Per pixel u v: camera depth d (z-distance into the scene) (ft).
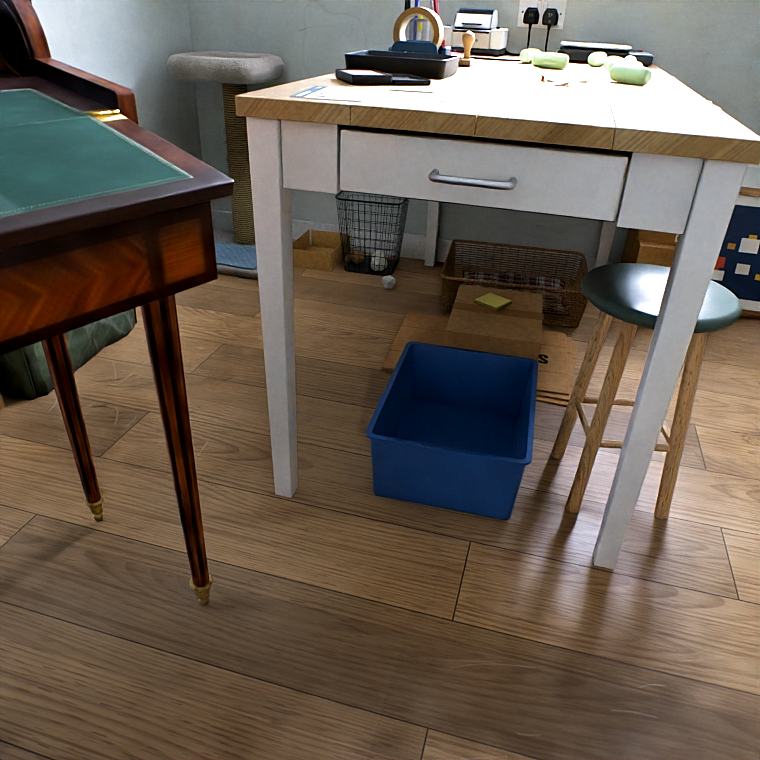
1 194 1.564
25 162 1.724
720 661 3.254
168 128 7.617
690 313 2.909
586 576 3.724
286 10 7.275
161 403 2.733
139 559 3.694
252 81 6.773
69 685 2.995
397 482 4.140
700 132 2.569
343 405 5.205
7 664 3.072
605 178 2.753
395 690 3.052
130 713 2.892
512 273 7.494
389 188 3.032
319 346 6.076
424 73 3.976
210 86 7.948
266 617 3.385
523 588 3.628
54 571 3.587
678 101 3.530
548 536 3.998
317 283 7.430
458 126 2.750
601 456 4.747
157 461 4.480
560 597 3.582
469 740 2.853
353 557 3.781
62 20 5.757
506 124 2.694
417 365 5.138
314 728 2.872
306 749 2.788
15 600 3.401
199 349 5.928
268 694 3.006
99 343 5.747
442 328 6.371
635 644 3.328
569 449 4.807
